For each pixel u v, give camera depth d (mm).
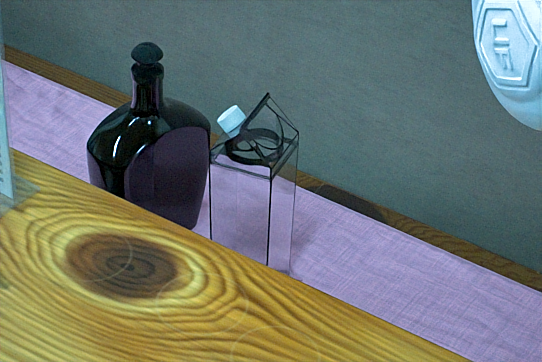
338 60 1731
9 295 1194
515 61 549
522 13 541
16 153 1331
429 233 1706
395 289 1632
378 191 1795
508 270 1662
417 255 1675
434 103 1684
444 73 1657
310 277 1643
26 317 1176
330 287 1632
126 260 1229
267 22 1762
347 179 1814
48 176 1308
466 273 1655
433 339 1576
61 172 1313
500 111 1640
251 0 1759
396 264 1663
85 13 1924
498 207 1707
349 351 1158
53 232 1253
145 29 1878
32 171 1313
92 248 1239
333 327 1177
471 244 1694
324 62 1744
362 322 1182
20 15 1994
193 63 1861
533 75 544
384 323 1182
